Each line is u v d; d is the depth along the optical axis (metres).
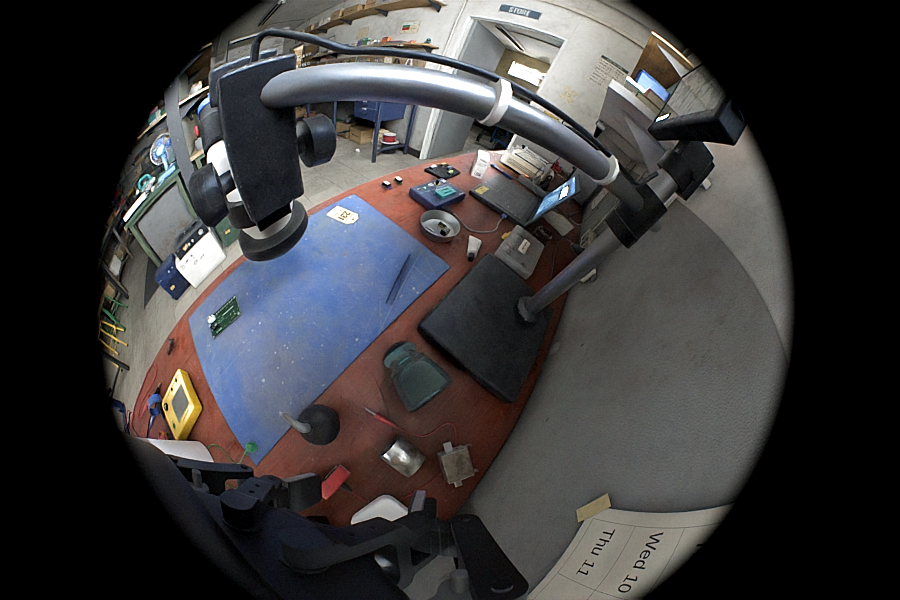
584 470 0.135
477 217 0.581
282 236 0.173
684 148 0.058
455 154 2.675
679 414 0.075
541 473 0.183
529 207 0.698
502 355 0.348
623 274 0.310
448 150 2.537
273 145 0.067
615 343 0.235
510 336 0.372
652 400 0.117
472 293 0.393
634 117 0.149
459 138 2.500
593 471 0.124
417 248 0.449
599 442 0.148
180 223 0.505
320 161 0.111
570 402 0.247
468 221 0.557
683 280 0.141
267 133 0.057
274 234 0.169
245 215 0.116
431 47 0.967
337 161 1.831
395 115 1.640
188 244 0.542
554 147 0.100
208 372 0.182
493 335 0.362
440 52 1.028
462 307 0.371
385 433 0.265
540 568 0.058
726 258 0.063
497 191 0.679
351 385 0.285
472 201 0.620
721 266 0.071
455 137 2.394
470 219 0.565
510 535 0.123
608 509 0.071
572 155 0.103
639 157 0.380
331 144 0.103
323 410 0.208
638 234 0.166
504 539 0.122
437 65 1.179
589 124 0.971
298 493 0.060
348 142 2.149
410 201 0.531
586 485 0.116
